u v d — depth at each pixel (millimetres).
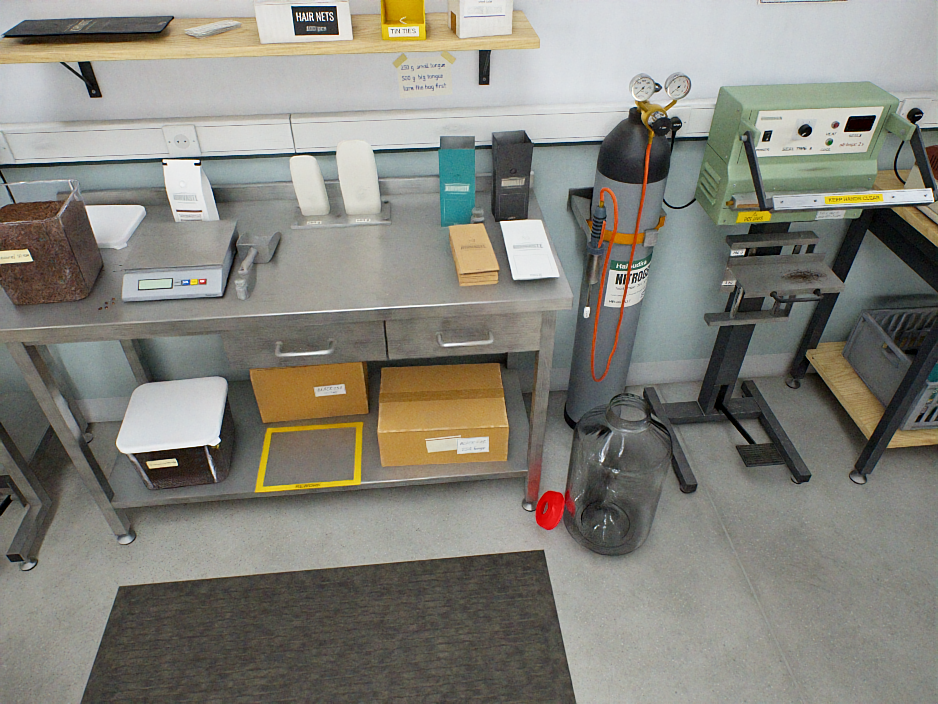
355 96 1877
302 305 1606
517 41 1569
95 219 1898
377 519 2215
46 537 2161
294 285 1671
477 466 2130
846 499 2280
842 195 1645
